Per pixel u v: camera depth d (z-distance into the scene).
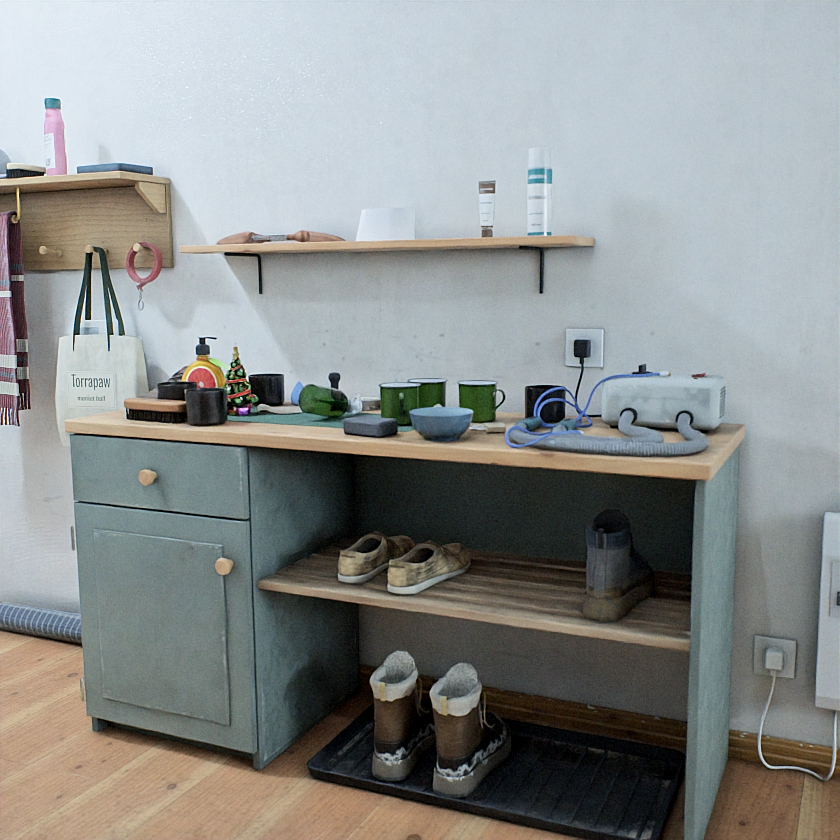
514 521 2.256
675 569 2.114
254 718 2.074
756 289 2.003
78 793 2.012
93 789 2.028
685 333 2.074
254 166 2.462
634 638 1.723
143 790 2.022
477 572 2.093
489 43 2.168
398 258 2.330
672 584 2.000
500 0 2.145
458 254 2.265
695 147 2.016
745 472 2.060
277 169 2.436
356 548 2.116
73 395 2.670
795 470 2.018
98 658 2.229
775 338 2.000
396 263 2.334
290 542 2.164
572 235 1.976
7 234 2.645
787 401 2.007
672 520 2.102
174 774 2.086
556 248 2.166
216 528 2.039
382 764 2.029
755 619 2.092
